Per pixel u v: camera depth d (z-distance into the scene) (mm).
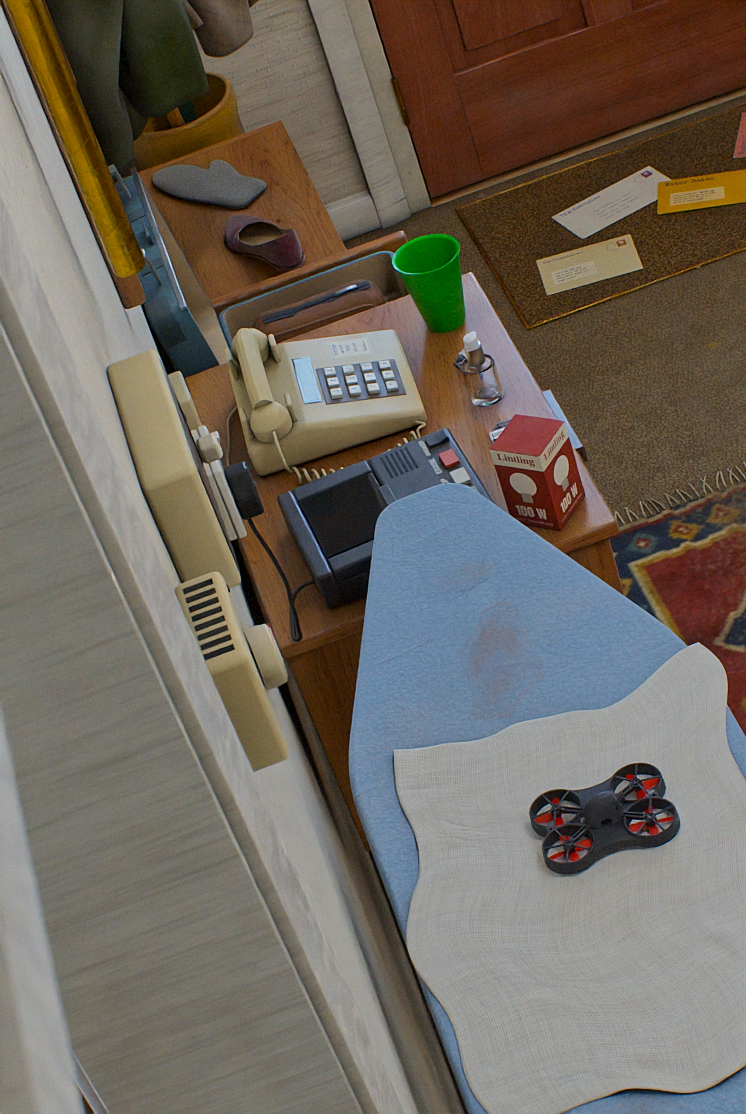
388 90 4349
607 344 4035
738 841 1974
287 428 2754
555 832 2018
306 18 4225
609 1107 1804
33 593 984
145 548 1035
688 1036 1834
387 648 2274
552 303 4161
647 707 2122
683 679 2137
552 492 2560
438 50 4328
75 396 975
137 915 1107
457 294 2902
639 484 3731
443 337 2928
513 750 2122
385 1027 1960
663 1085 1803
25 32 1629
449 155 4464
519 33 4362
